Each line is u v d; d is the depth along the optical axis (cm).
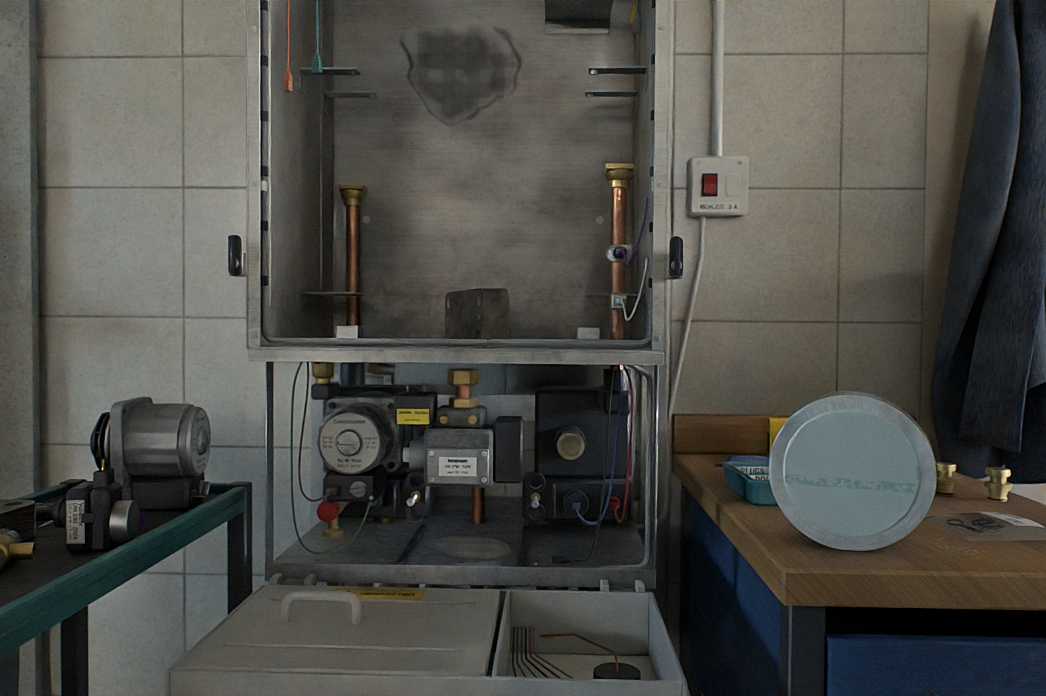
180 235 130.1
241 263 82.2
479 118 114.5
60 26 129.8
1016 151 110.8
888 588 66.6
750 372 127.4
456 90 114.4
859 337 126.6
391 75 114.7
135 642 132.2
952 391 121.2
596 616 84.8
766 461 105.6
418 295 115.5
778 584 67.9
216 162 129.5
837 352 126.9
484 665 65.9
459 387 90.9
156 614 131.9
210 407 130.7
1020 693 68.2
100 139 130.1
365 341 85.0
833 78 125.7
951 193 126.1
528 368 128.6
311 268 105.3
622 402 96.1
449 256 115.2
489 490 129.4
